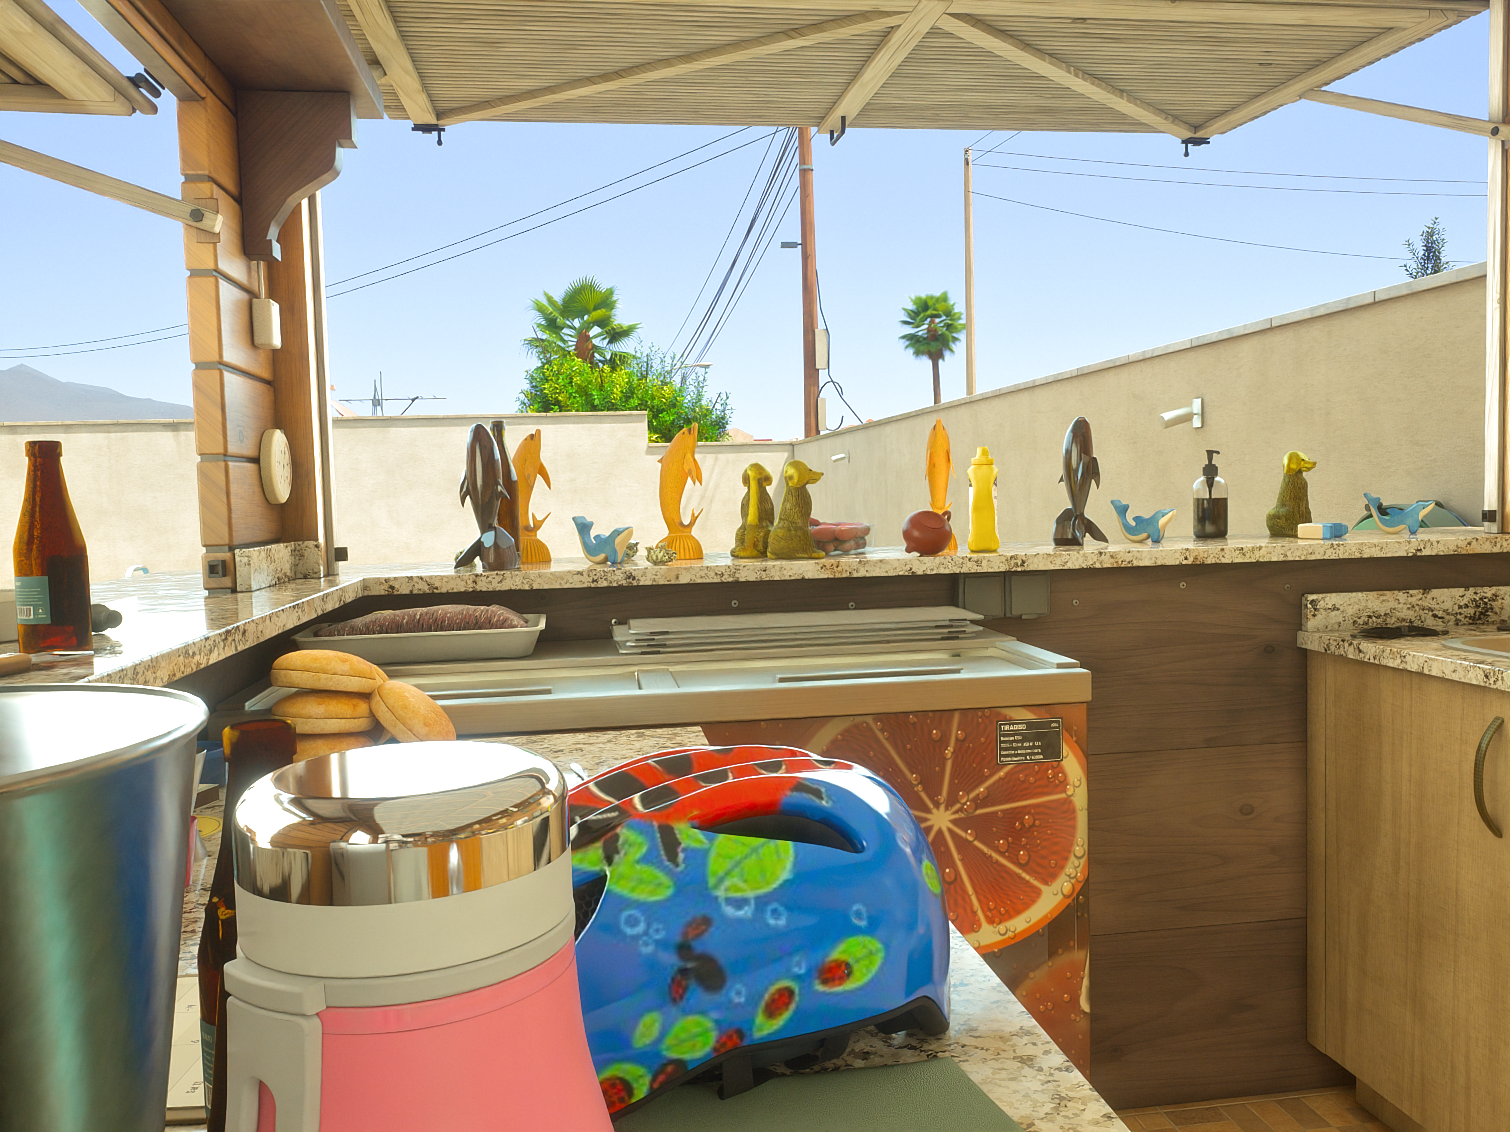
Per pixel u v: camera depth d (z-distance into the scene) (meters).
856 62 2.618
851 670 1.820
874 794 0.581
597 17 2.313
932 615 2.003
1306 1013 2.342
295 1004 0.173
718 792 0.544
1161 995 2.294
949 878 1.648
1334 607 2.277
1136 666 2.247
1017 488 7.303
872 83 2.715
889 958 0.531
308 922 0.176
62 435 13.726
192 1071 0.561
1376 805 2.108
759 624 1.928
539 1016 0.189
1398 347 3.860
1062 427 6.584
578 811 0.557
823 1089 0.534
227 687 1.632
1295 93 2.867
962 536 8.404
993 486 2.202
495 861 0.182
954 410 8.480
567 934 0.198
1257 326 4.612
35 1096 0.293
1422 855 1.995
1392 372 3.893
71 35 1.373
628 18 2.322
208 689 1.551
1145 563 2.142
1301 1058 2.346
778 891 0.517
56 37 1.369
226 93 1.734
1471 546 2.236
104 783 0.302
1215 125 3.159
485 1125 0.181
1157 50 2.576
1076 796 1.669
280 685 1.286
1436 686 1.947
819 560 2.067
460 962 0.179
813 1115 0.513
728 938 0.503
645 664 1.855
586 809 0.558
